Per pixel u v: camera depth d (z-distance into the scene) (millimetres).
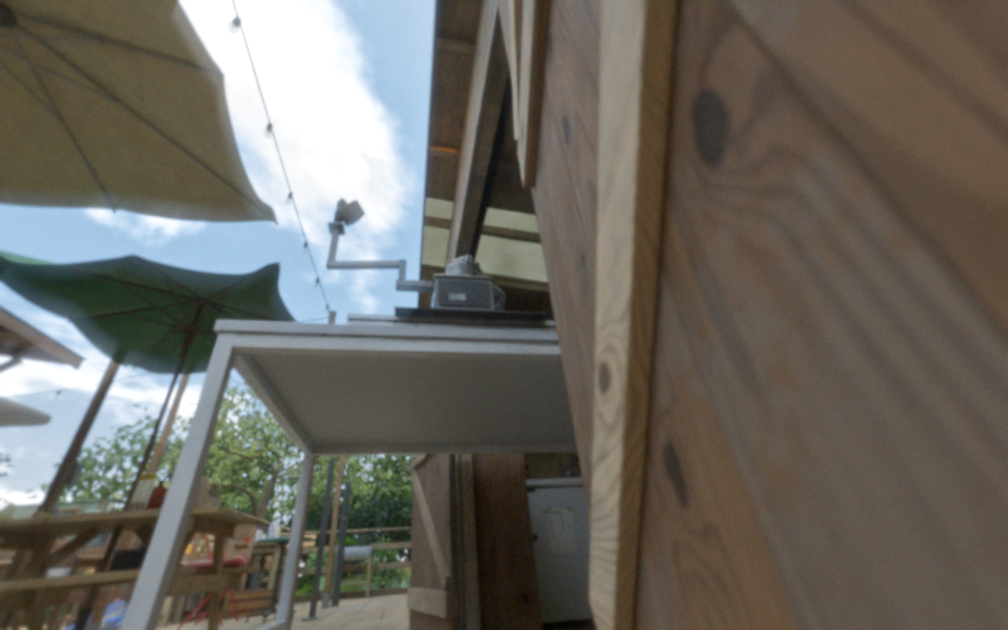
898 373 113
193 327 3326
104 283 3050
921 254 106
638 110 227
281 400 1438
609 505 340
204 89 2028
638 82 223
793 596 160
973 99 94
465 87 2305
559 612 2501
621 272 272
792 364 150
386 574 8460
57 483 3267
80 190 2521
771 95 152
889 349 115
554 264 616
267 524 7328
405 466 23214
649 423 290
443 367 1278
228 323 1031
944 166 100
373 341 1081
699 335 214
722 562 208
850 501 131
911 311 109
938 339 103
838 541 137
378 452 2004
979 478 98
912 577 115
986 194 92
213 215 2652
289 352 1055
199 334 3473
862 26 118
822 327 136
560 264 570
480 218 2389
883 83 113
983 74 92
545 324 1201
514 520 2113
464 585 1878
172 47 1892
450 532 1988
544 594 2538
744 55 165
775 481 164
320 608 5264
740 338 179
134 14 1781
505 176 2803
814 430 143
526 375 1369
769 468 167
